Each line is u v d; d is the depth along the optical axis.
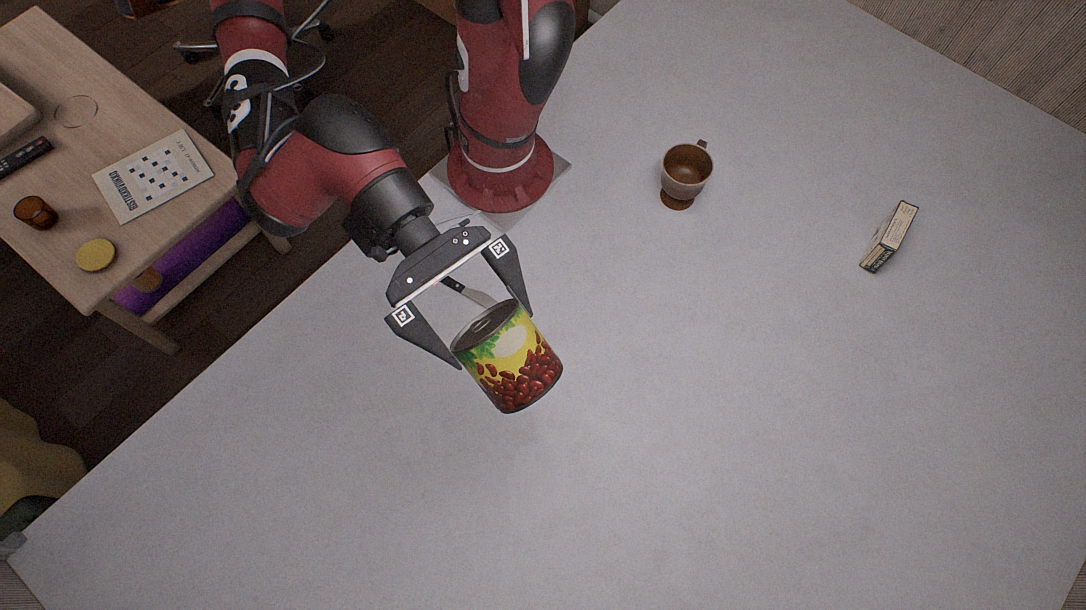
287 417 1.096
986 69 1.399
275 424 1.091
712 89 1.389
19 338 2.089
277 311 1.171
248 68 0.915
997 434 1.106
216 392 1.111
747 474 1.072
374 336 1.155
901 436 1.102
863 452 1.090
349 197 0.739
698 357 1.151
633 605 0.992
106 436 1.972
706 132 1.344
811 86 1.397
